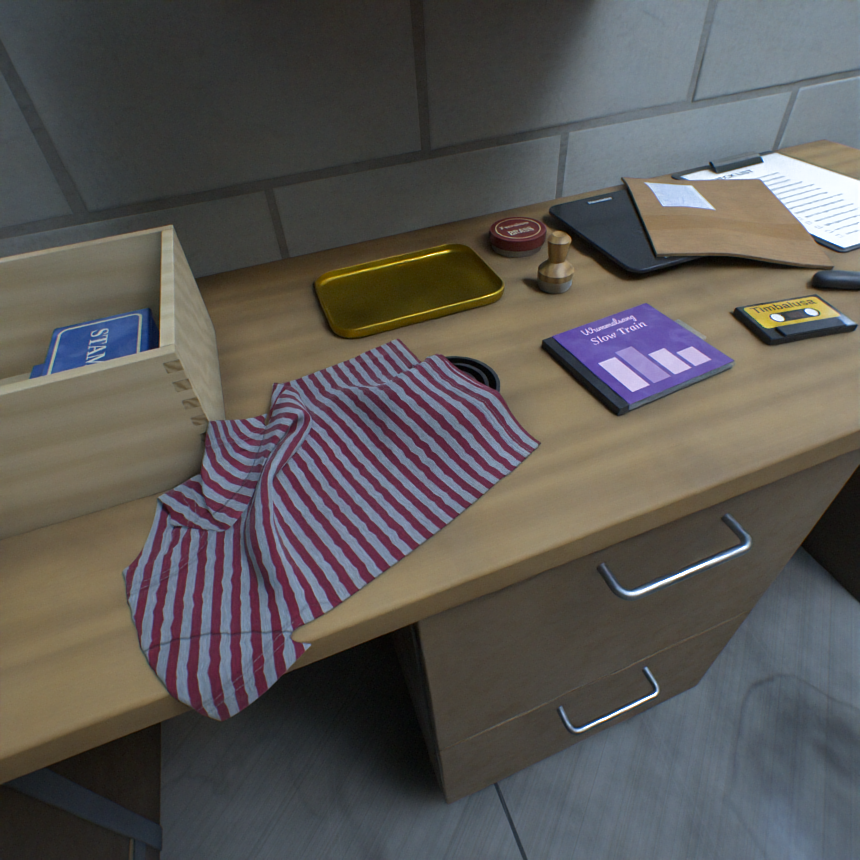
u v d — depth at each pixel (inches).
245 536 15.78
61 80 22.27
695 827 35.15
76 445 15.71
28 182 24.03
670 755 38.20
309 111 26.19
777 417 18.73
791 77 34.73
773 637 43.79
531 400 20.17
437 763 29.92
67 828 27.45
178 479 17.84
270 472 16.73
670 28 29.98
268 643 13.79
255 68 24.35
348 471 17.98
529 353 22.30
